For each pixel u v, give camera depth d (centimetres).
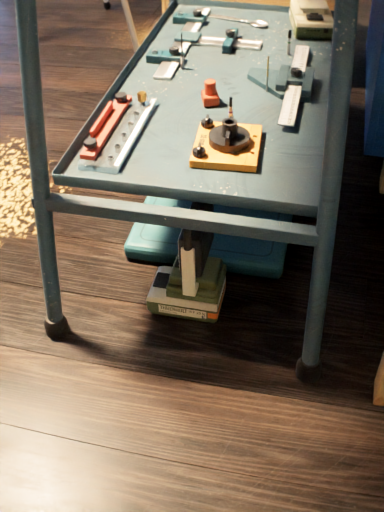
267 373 93.9
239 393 91.4
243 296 105.5
